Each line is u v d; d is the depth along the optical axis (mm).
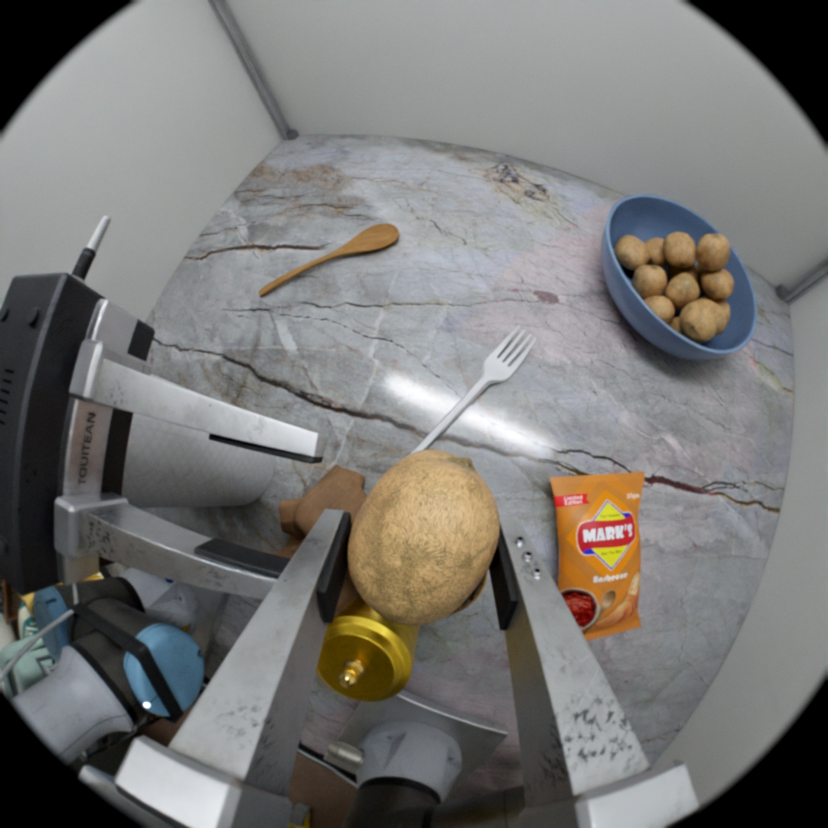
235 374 418
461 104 376
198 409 79
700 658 239
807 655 104
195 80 294
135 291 437
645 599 280
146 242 412
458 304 391
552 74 263
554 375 355
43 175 178
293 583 66
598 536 269
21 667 314
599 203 400
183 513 386
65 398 71
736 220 289
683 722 212
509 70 284
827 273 199
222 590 74
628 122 274
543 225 402
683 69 151
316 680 312
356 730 274
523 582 68
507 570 75
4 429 51
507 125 384
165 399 78
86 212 278
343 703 301
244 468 319
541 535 320
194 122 354
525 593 65
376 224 440
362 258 428
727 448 298
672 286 297
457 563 68
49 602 156
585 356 354
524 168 433
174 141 346
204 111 355
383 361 388
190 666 194
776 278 306
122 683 128
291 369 405
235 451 303
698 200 312
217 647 336
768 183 196
